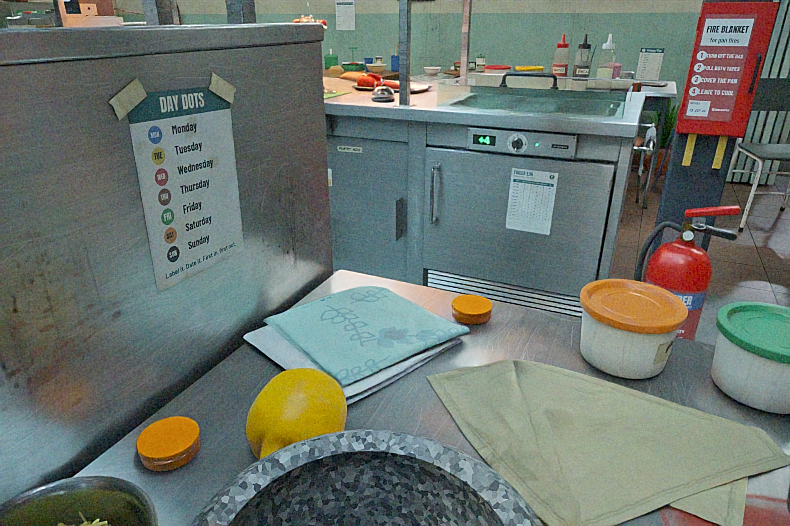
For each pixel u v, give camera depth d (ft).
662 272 4.691
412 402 1.664
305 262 2.322
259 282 2.047
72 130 1.274
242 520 0.863
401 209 6.752
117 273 1.459
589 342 1.809
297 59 2.021
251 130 1.854
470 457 0.931
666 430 1.500
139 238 1.505
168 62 1.491
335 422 1.356
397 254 7.050
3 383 1.230
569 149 5.413
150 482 1.380
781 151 10.540
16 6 16.617
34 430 1.319
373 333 1.946
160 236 1.570
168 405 1.651
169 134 1.535
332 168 6.965
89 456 1.479
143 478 1.392
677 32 13.878
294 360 1.817
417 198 6.538
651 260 4.837
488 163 5.934
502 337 2.000
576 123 5.255
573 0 14.570
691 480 1.367
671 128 14.207
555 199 5.777
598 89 6.355
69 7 8.121
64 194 1.284
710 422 1.518
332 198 7.141
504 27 15.540
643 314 1.740
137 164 1.455
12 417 1.263
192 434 1.465
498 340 1.982
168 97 1.510
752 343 1.555
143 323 1.570
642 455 1.446
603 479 1.375
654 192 13.083
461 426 1.559
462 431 1.541
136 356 1.568
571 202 5.719
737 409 1.632
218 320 1.870
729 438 1.481
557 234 5.913
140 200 1.486
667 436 1.488
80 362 1.402
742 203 12.309
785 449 1.482
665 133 14.166
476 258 6.435
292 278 2.250
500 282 6.509
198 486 1.368
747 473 1.388
